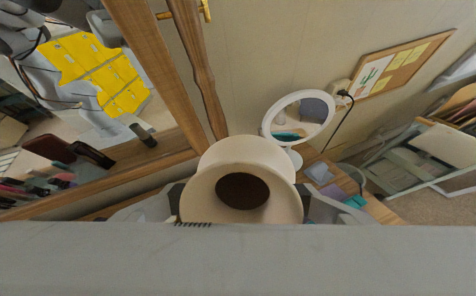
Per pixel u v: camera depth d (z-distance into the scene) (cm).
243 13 28.0
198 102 38.6
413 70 67.0
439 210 108.4
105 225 5.7
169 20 24.8
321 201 8.2
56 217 51.3
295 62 40.8
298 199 7.7
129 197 59.0
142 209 7.8
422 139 71.3
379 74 58.9
